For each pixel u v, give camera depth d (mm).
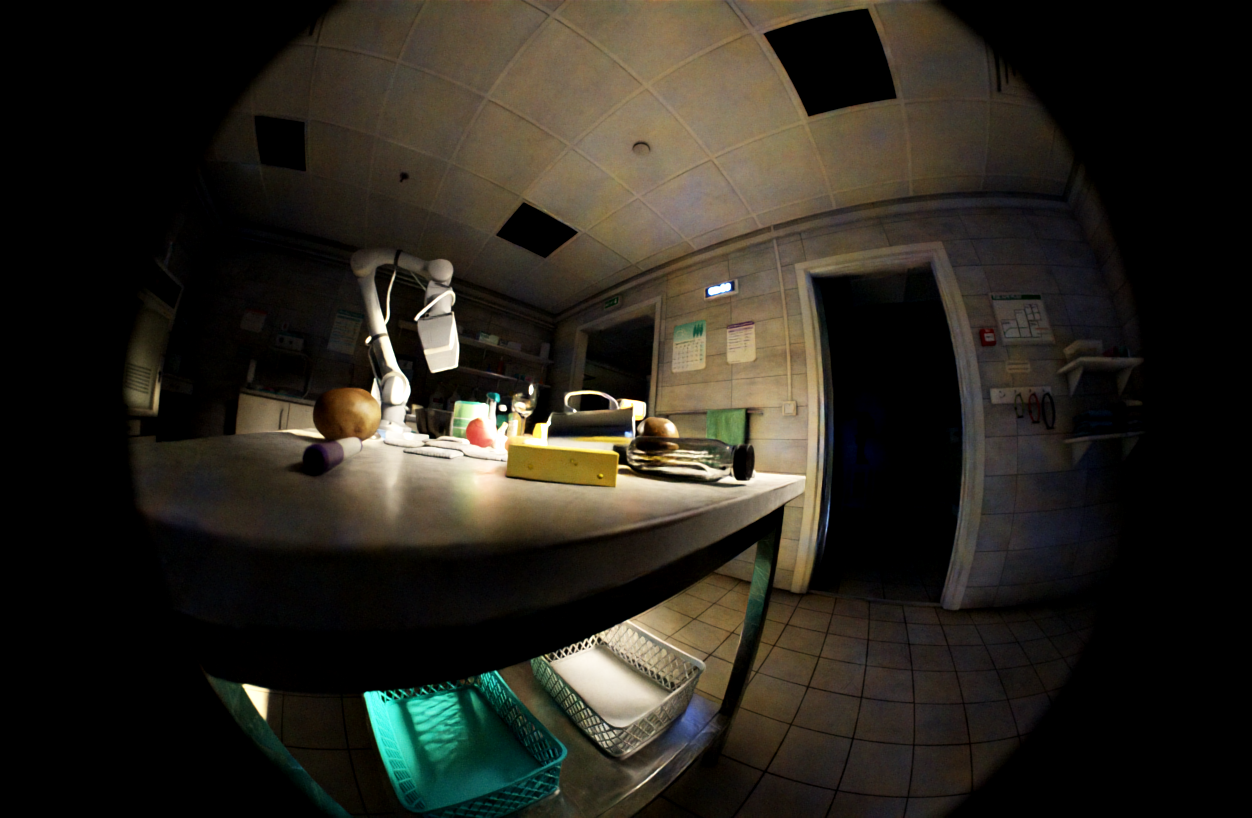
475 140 1074
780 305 1695
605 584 114
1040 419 512
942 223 898
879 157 874
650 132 1133
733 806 204
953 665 365
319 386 1636
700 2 330
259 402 919
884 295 2219
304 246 1291
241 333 899
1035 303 492
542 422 3185
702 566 251
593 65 703
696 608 1259
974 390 834
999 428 714
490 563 79
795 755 322
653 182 1528
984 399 793
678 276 2331
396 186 1245
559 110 968
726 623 1102
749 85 739
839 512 3478
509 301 3202
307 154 557
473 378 2891
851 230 1353
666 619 1153
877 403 4245
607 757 273
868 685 498
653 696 454
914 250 1059
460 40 397
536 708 378
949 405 3240
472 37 404
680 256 2347
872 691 462
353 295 1832
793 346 1614
